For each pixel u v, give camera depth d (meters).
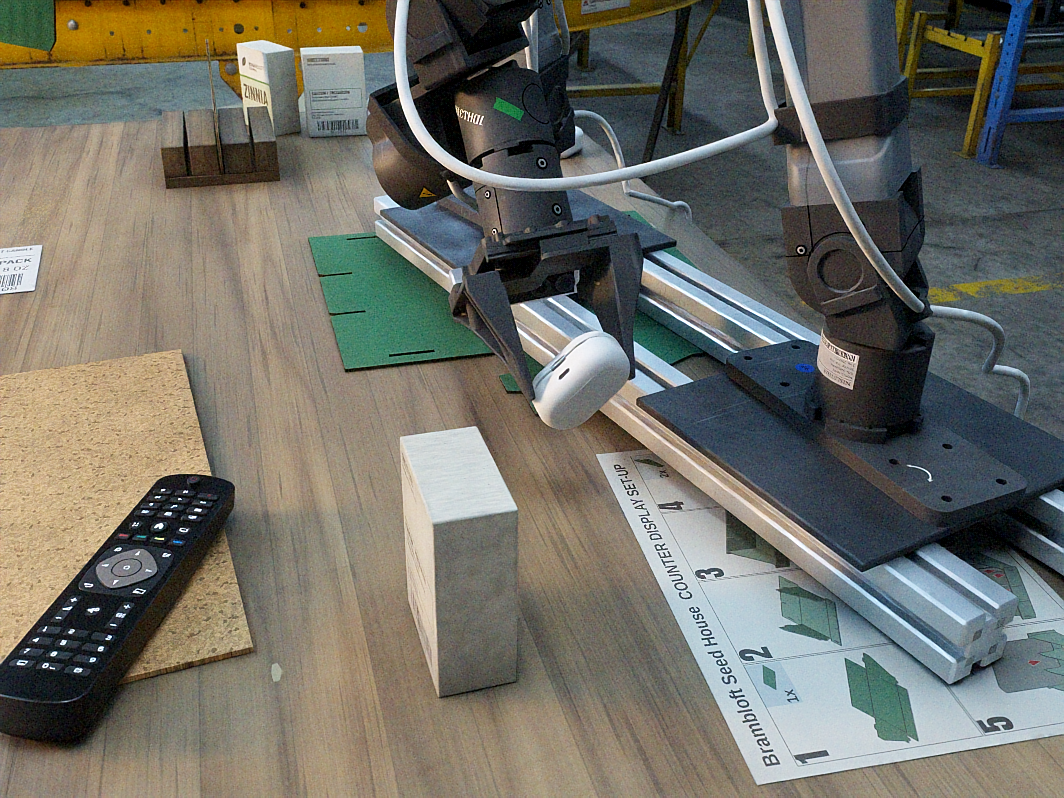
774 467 0.611
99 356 0.826
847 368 0.606
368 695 0.517
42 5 0.573
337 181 1.214
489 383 0.797
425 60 0.640
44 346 0.840
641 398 0.679
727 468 0.613
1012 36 3.957
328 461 0.700
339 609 0.572
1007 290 3.091
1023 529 0.616
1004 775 0.480
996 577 0.603
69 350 0.834
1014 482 0.583
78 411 0.743
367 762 0.481
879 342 0.579
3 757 0.481
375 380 0.798
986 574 0.605
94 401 0.756
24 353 0.829
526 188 0.520
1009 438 0.643
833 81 0.549
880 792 0.471
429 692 0.520
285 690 0.519
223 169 1.189
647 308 0.894
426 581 0.502
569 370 0.608
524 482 0.682
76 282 0.951
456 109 0.675
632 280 0.626
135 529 0.588
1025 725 0.506
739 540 0.630
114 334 0.860
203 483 0.628
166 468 0.682
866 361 0.597
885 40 0.540
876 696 0.521
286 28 2.384
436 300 0.921
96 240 1.041
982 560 0.617
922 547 0.556
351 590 0.586
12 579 0.583
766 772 0.479
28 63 2.275
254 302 0.919
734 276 0.986
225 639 0.544
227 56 2.372
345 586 0.589
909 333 0.594
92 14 2.265
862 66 0.539
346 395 0.778
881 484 0.591
